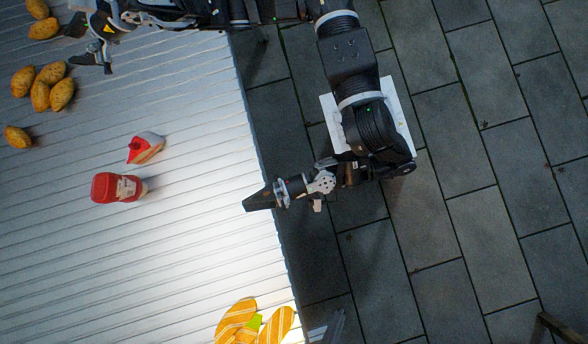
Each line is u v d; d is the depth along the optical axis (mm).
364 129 727
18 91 1132
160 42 1200
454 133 1959
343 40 737
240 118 1147
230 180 1126
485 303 1809
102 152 1134
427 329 1791
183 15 687
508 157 1933
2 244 1089
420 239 1865
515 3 2085
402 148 857
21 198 1112
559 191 1904
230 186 1111
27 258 1081
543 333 1783
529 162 1927
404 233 1871
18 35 1204
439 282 1828
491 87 2000
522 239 1861
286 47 2055
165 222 1095
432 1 2098
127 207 1104
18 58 1191
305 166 1937
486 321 1795
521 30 2056
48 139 1143
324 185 878
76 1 591
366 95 736
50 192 1114
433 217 1883
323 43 737
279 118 1984
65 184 1118
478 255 1849
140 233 1102
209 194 1107
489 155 1936
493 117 1971
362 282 1833
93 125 1149
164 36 1198
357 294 1823
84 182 1118
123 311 1052
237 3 808
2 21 1220
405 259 1849
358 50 733
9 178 1123
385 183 1916
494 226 1873
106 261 1077
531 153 1935
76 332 1044
